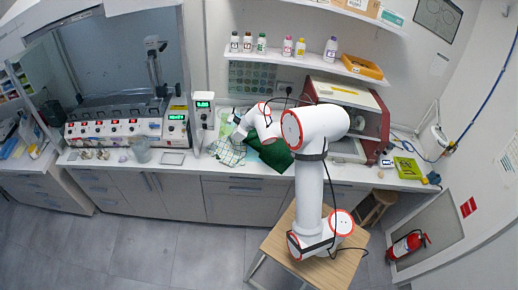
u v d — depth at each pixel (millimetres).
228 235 1925
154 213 1822
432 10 571
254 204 1548
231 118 1045
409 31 773
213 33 1067
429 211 1260
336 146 1285
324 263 870
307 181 623
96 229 1928
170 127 1179
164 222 1989
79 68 1212
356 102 1014
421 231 1252
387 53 959
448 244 989
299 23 954
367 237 925
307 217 678
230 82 1338
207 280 1705
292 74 1250
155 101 1183
